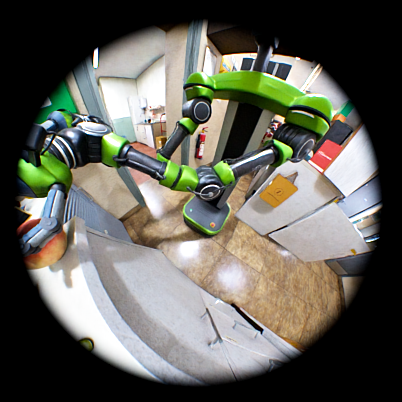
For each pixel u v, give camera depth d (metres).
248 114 0.252
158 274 0.274
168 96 0.621
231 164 0.222
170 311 0.123
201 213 0.825
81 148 0.060
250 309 0.441
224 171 0.223
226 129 0.362
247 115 0.258
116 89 0.990
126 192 0.724
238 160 0.222
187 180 0.213
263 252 0.852
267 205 0.723
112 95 1.052
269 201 0.653
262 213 0.817
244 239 0.954
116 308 0.051
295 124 0.119
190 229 0.963
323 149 0.256
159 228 0.910
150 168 0.169
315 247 0.447
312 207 0.389
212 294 0.557
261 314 0.387
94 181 0.402
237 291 0.574
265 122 0.236
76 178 0.275
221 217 0.826
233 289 0.589
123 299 0.073
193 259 0.761
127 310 0.060
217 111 0.925
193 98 0.212
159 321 0.078
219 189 0.238
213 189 0.242
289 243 0.696
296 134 0.121
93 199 0.447
